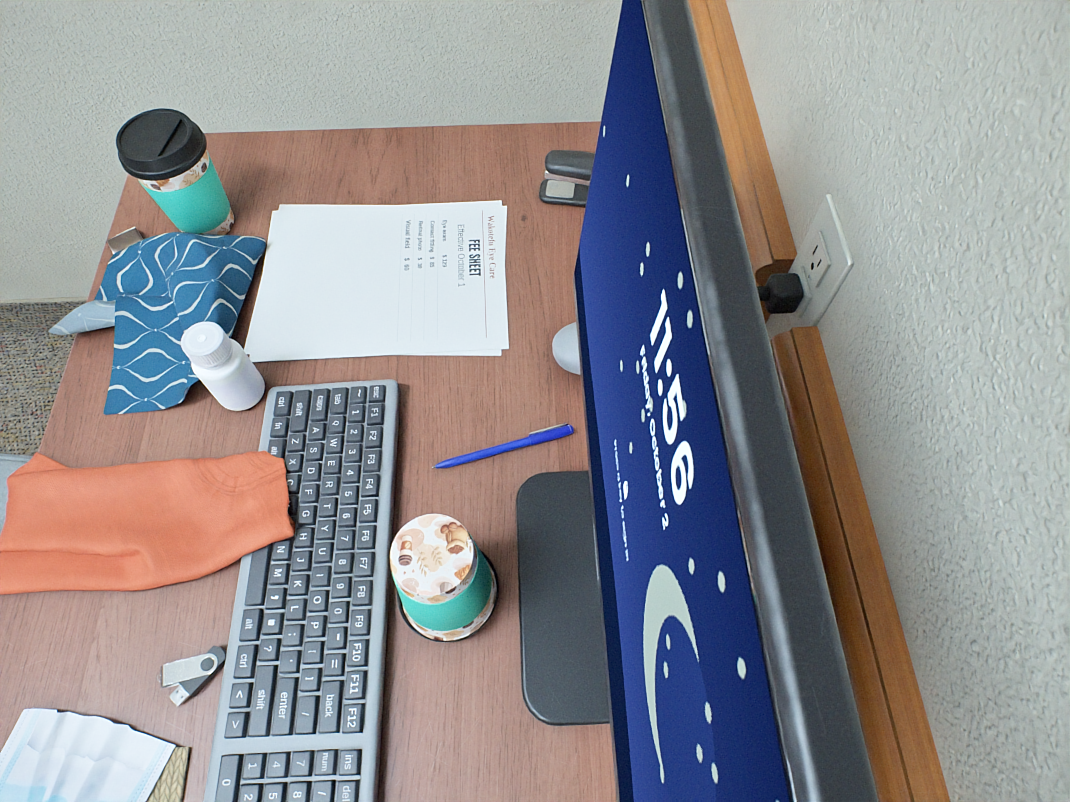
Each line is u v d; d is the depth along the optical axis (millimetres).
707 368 269
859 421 510
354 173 888
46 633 620
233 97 1141
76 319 744
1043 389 328
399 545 523
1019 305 341
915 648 446
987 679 376
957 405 393
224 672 594
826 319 558
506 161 899
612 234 459
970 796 395
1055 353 319
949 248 395
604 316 491
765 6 663
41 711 584
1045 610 332
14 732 578
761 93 683
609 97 467
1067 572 317
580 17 1049
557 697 586
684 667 301
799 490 234
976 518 380
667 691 329
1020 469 345
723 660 253
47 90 1113
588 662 599
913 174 428
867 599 469
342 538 638
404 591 519
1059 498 320
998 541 363
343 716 567
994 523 366
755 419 245
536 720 588
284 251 824
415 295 794
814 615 214
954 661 405
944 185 397
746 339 261
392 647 616
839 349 537
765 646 216
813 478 521
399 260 818
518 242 835
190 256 761
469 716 590
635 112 389
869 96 477
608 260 474
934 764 422
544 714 580
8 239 1401
